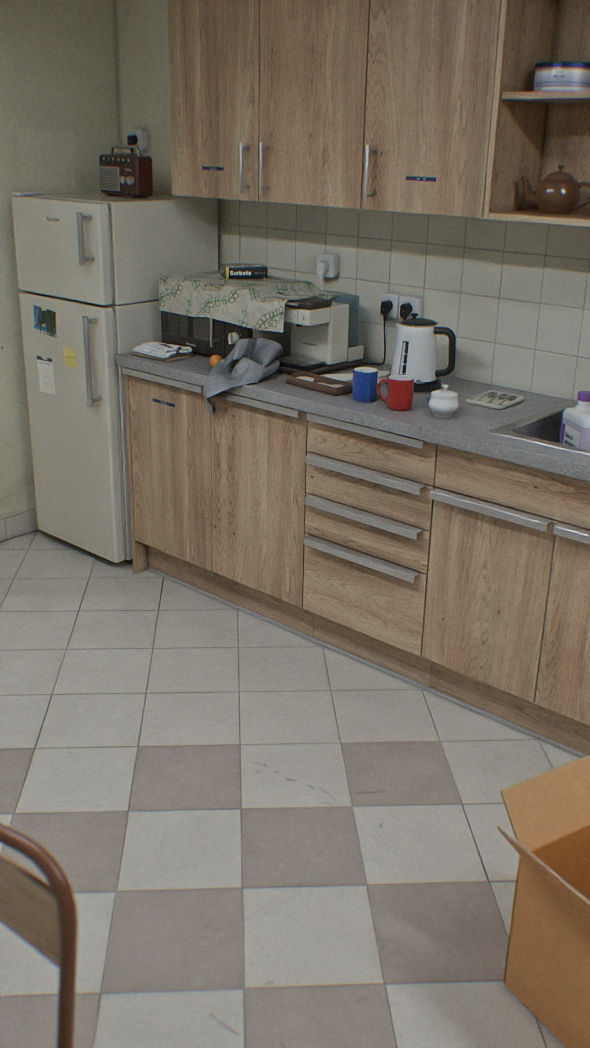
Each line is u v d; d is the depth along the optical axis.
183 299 3.640
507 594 2.842
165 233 3.779
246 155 3.401
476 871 2.430
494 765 2.845
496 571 2.846
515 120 2.833
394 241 3.464
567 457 2.588
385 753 2.890
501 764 2.850
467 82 2.789
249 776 2.773
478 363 3.367
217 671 3.315
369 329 3.637
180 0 3.416
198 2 3.365
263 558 3.497
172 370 3.498
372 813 2.631
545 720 2.948
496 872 2.428
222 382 3.324
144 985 2.083
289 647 3.481
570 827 2.052
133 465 3.859
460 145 2.854
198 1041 1.957
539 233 3.097
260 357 3.409
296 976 2.114
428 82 2.870
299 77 3.168
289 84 3.201
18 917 1.306
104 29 4.071
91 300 3.684
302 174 3.262
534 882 1.955
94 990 2.068
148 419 3.723
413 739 2.961
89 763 2.815
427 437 2.836
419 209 3.001
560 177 2.793
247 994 2.067
